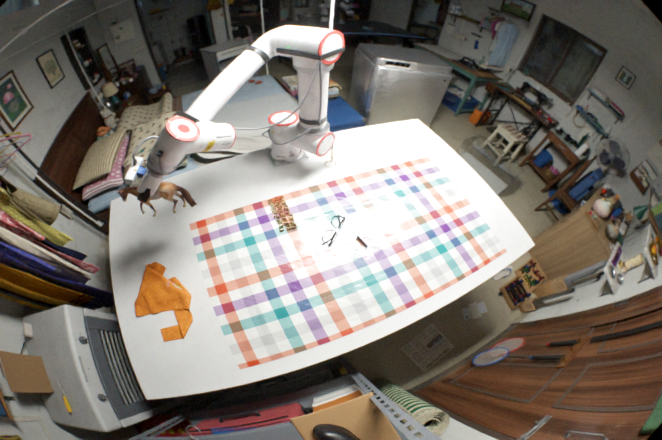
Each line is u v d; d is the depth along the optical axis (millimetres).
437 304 743
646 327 242
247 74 545
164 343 628
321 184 983
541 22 1116
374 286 774
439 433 524
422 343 1377
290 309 725
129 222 857
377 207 936
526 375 654
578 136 1639
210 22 2207
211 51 1891
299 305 733
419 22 3808
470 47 2280
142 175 522
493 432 406
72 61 998
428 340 1387
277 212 907
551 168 1988
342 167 1038
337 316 719
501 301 1523
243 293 744
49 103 872
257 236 852
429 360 1311
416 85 1748
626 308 461
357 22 2845
